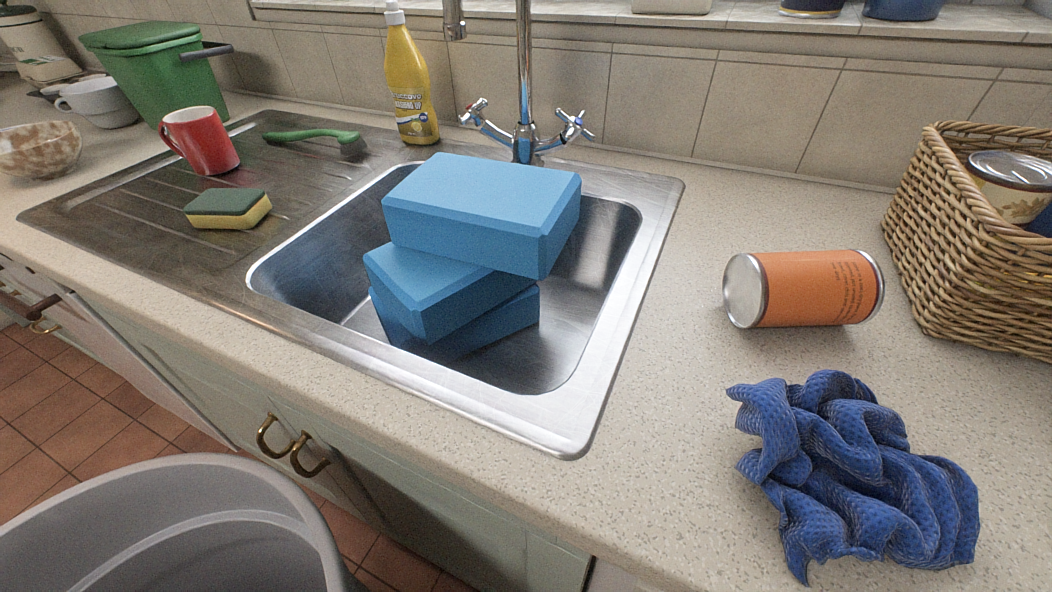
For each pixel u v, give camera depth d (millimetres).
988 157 429
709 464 325
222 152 727
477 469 330
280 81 998
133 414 1437
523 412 363
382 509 823
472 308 552
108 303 528
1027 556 272
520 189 522
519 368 607
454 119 847
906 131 547
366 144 781
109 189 722
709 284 474
